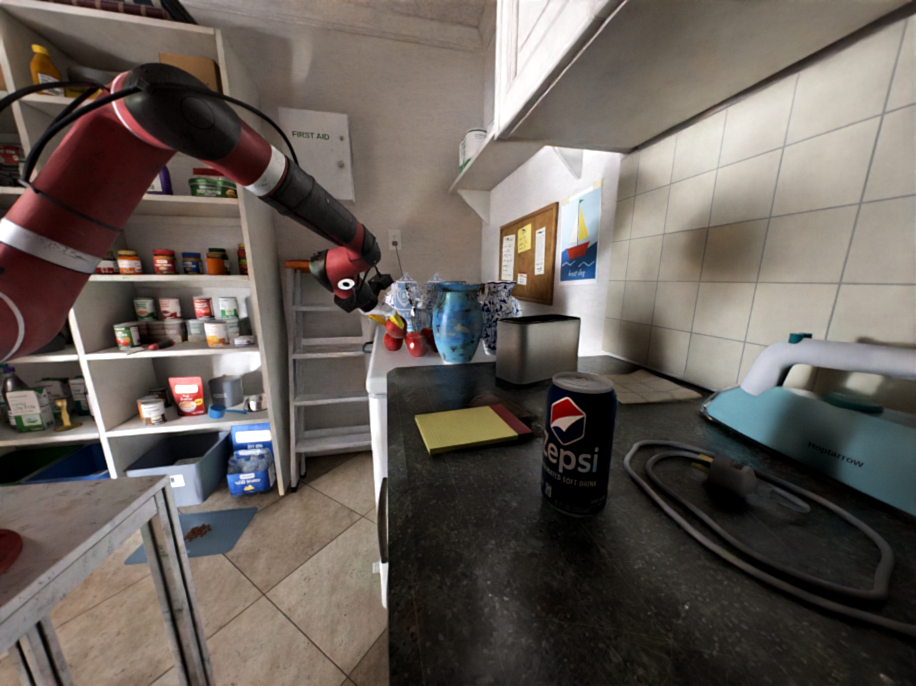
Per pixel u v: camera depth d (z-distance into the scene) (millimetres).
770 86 490
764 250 508
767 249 504
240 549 1341
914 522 274
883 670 174
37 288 480
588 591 218
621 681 169
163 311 1595
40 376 1641
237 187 1348
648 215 727
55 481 1430
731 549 252
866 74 394
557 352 640
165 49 1307
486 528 273
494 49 1635
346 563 1275
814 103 442
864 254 403
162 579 625
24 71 1174
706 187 594
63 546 451
